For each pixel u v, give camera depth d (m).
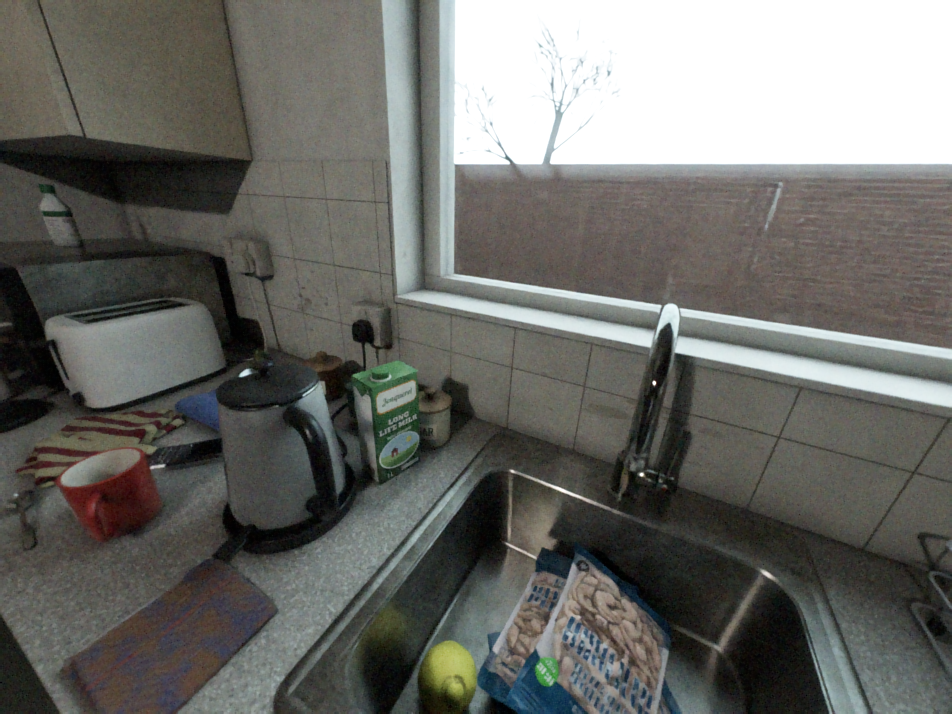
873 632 0.417
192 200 1.034
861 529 0.515
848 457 0.494
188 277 0.965
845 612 0.437
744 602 0.504
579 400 0.660
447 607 0.570
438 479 0.611
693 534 0.530
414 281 0.833
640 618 0.477
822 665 0.381
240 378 0.460
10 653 1.066
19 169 1.042
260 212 0.910
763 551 0.509
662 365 0.334
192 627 0.378
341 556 0.469
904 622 0.430
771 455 0.539
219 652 0.360
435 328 0.765
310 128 0.751
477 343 0.726
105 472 0.501
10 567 0.432
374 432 0.548
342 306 0.881
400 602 0.444
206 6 0.726
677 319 0.362
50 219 0.910
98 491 0.444
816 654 0.390
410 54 0.672
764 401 0.520
